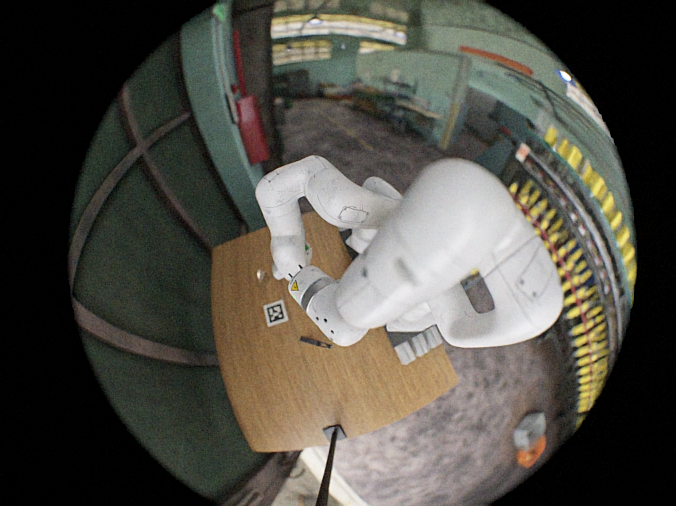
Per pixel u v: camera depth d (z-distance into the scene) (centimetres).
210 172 104.5
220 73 47.4
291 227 34.8
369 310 15.4
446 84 205.7
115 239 16.5
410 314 42.5
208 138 79.7
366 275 14.6
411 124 364.9
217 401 39.8
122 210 19.6
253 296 59.2
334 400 42.0
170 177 51.2
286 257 35.4
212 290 58.9
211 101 58.8
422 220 9.6
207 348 54.1
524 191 147.7
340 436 34.0
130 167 19.9
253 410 36.6
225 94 64.3
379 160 264.4
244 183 128.0
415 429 83.8
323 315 23.9
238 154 104.6
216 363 50.5
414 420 88.8
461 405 90.5
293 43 400.8
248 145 119.3
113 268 14.8
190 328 48.7
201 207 86.1
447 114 250.5
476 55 290.7
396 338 49.1
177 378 27.6
